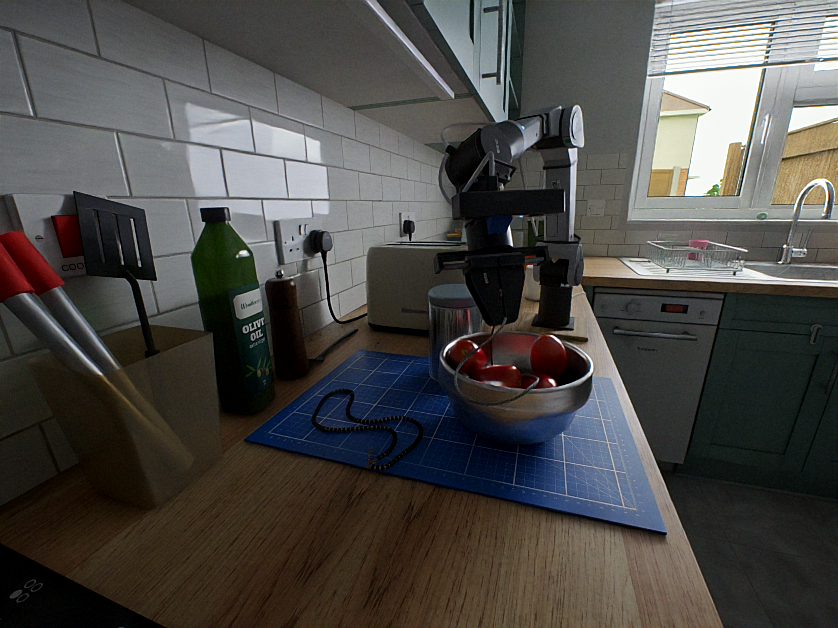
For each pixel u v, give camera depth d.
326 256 0.789
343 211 0.901
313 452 0.411
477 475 0.371
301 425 0.463
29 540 0.304
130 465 0.397
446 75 0.676
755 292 1.243
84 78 0.378
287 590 0.264
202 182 0.525
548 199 0.395
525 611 0.247
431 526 0.316
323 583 0.269
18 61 0.328
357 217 0.971
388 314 0.791
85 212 0.376
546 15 1.701
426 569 0.278
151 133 0.450
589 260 1.787
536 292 1.038
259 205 0.635
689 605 0.247
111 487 0.365
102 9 0.387
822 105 1.613
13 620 0.237
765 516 1.377
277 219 0.681
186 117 0.492
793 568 1.172
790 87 1.609
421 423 0.463
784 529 1.317
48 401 0.372
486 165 0.444
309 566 0.282
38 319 0.297
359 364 0.641
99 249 0.383
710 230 1.745
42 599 0.251
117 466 0.396
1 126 0.322
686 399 1.443
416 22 0.477
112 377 0.349
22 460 0.354
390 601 0.255
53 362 0.374
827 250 1.616
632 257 1.865
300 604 0.254
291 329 0.574
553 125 0.577
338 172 0.866
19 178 0.337
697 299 1.327
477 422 0.392
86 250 0.370
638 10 1.589
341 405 0.508
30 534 0.310
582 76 1.728
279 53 0.562
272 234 0.671
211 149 0.534
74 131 0.375
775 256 1.685
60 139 0.364
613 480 0.360
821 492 1.441
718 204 1.834
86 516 0.329
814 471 1.370
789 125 1.663
